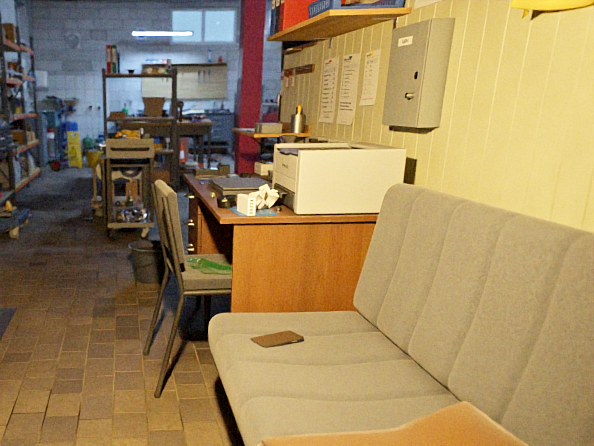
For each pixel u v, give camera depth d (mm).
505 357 1330
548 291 1250
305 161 2016
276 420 1373
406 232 1811
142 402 2369
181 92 13234
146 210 5397
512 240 1359
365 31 2599
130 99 13192
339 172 2031
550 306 1237
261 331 1913
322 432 1342
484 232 1456
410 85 2038
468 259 1505
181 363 2715
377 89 2474
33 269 4245
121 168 6214
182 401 2375
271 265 2117
